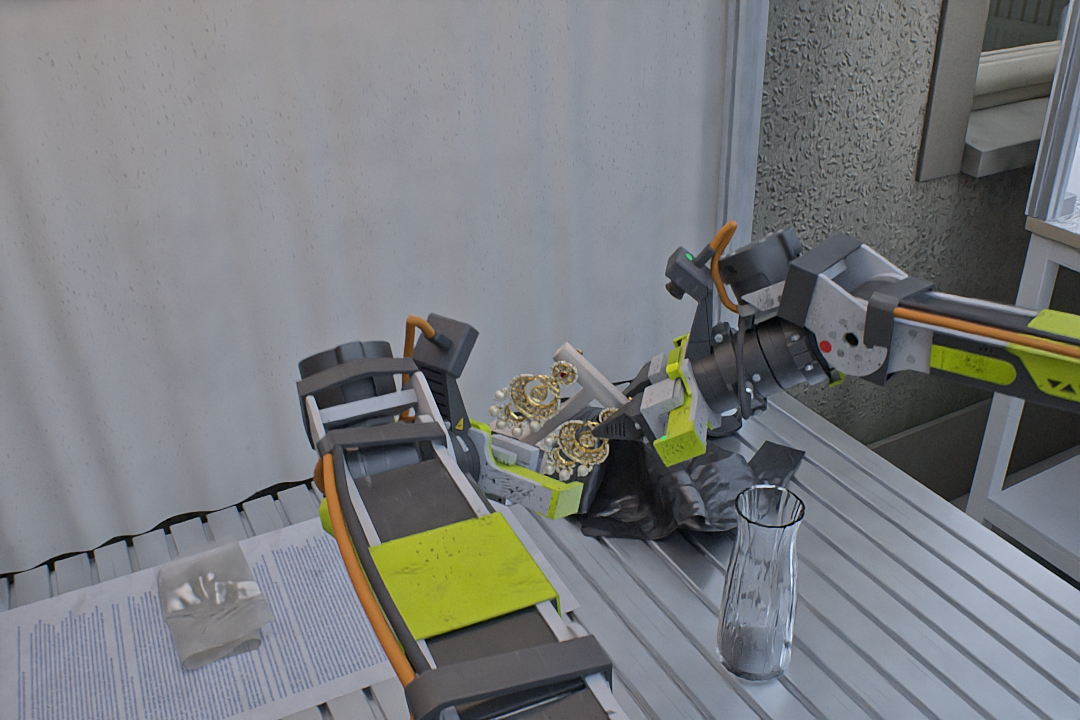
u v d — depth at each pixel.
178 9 0.991
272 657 1.032
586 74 1.257
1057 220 1.670
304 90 1.089
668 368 0.749
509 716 0.341
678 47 1.305
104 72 0.980
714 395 0.738
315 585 1.130
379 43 1.107
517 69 1.200
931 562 1.127
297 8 1.048
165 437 1.199
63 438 1.125
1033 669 0.978
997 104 1.941
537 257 1.336
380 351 0.611
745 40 1.291
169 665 1.025
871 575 1.117
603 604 1.088
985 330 0.576
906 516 1.203
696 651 1.021
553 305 1.398
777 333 0.717
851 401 1.986
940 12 1.628
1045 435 2.398
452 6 1.127
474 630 0.389
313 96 1.101
